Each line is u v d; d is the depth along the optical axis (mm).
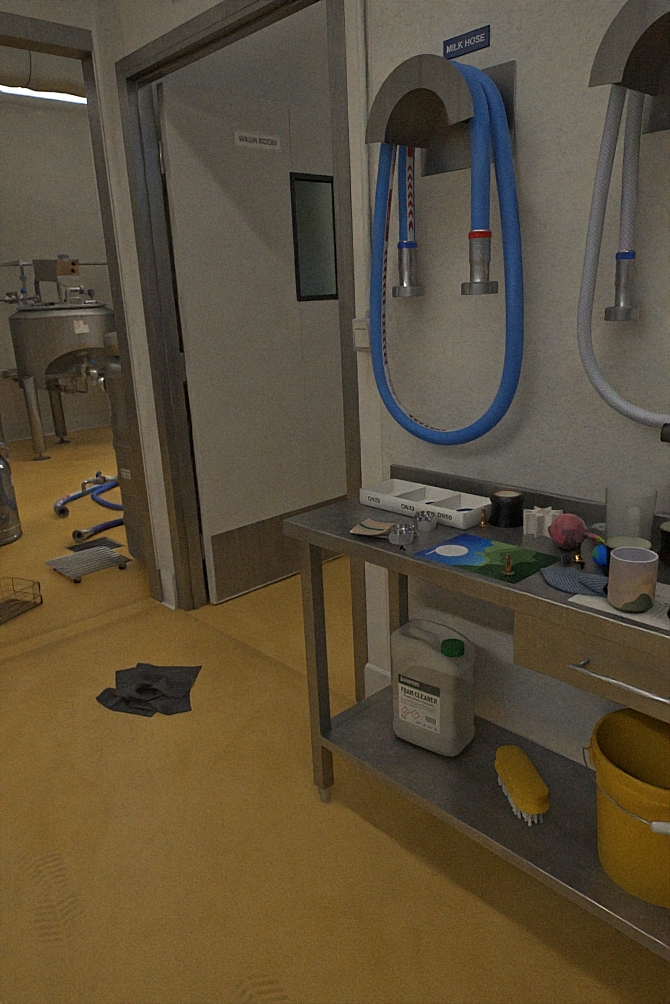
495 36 1516
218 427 3041
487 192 1471
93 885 1697
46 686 2598
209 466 3044
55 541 4197
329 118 3159
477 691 1987
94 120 2735
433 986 1411
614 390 1401
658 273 1385
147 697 2471
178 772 2088
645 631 1093
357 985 1420
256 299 3060
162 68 2449
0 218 7032
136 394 2992
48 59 4735
